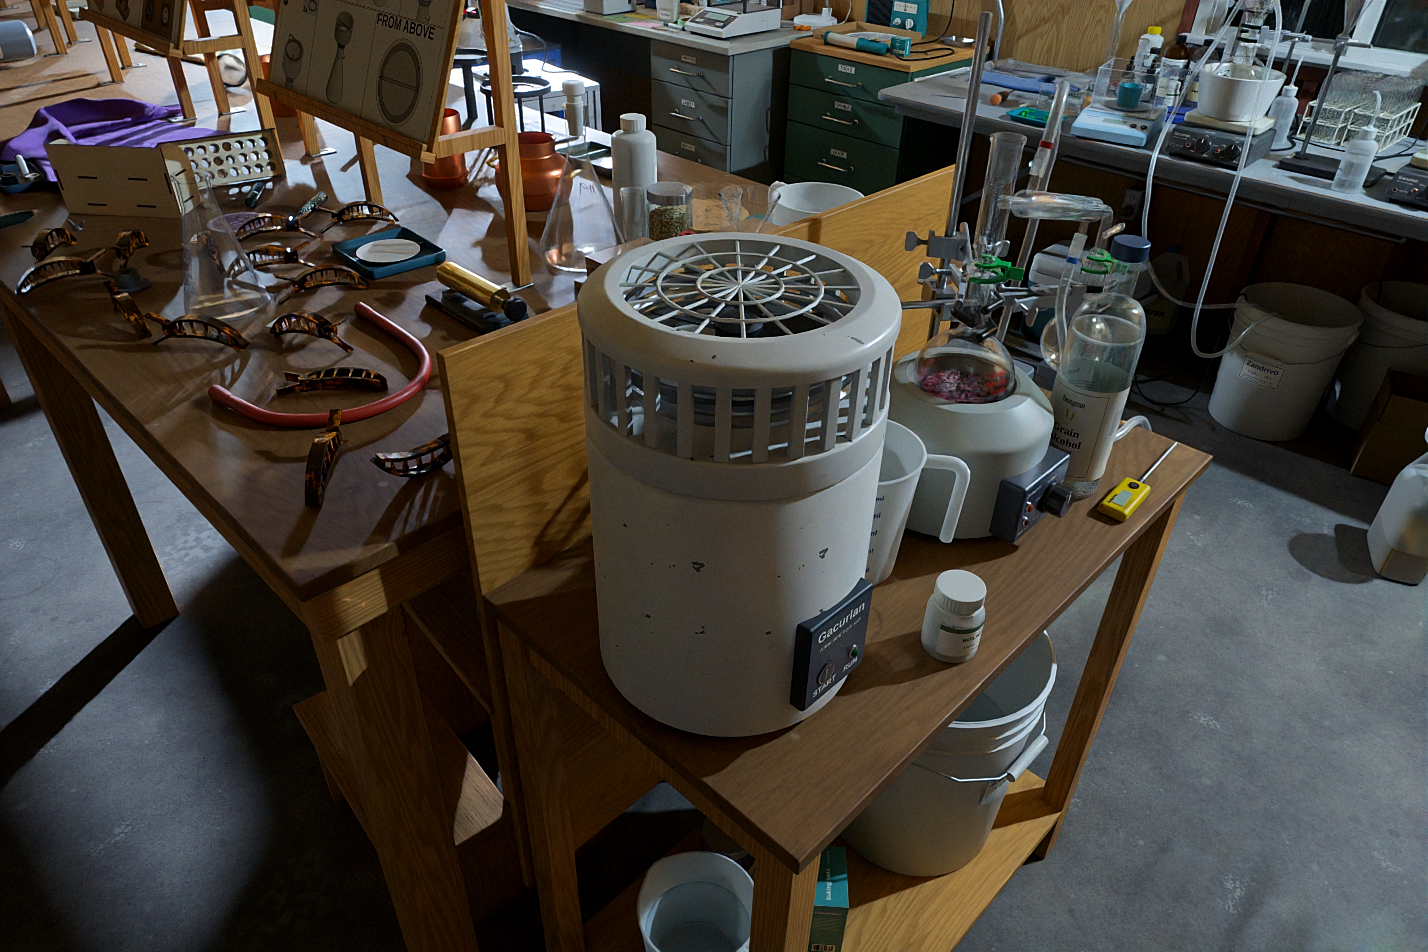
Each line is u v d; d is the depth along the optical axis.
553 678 0.932
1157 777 1.743
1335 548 2.311
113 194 1.501
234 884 1.529
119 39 2.311
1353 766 1.773
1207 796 1.711
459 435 0.826
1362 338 2.674
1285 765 1.772
